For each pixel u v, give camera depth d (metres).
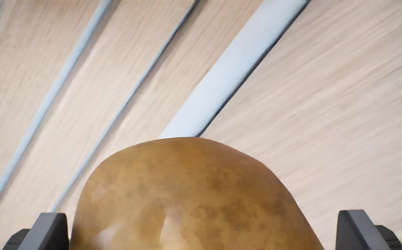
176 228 0.154
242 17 0.325
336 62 0.362
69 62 0.275
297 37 0.376
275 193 0.167
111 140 0.349
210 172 0.162
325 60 0.366
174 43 0.310
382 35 0.341
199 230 0.153
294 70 0.381
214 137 0.426
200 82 0.358
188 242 0.152
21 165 0.311
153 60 0.320
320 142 0.375
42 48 0.242
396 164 0.345
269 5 0.350
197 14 0.299
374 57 0.346
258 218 0.158
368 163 0.356
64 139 0.312
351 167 0.363
